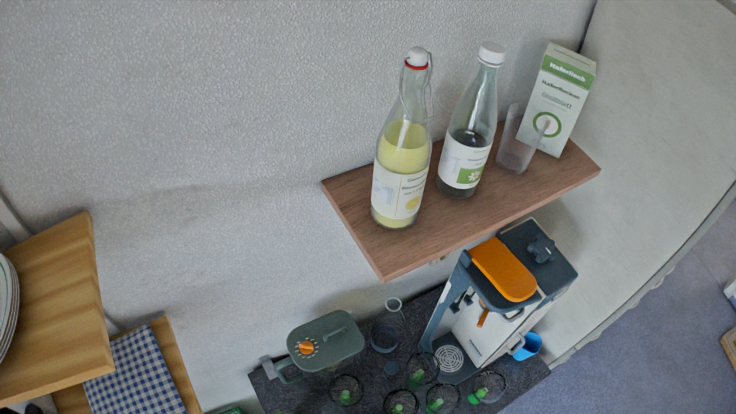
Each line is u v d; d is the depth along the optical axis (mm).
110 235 496
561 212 947
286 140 553
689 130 538
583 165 716
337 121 574
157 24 334
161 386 575
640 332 2108
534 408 1842
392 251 573
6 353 290
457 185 610
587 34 667
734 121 436
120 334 641
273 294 842
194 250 617
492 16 552
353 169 672
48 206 398
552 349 1150
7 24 219
